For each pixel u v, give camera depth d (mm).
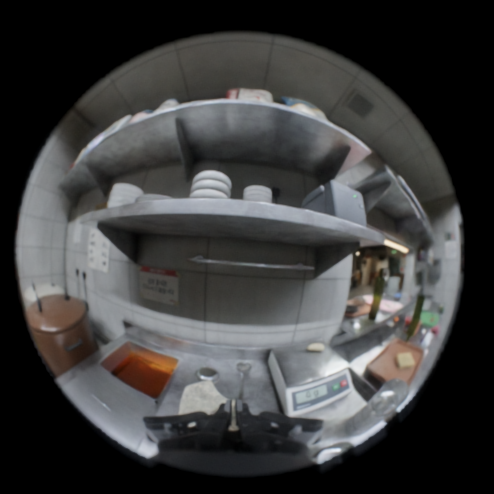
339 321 502
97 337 426
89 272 460
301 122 238
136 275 476
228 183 324
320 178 502
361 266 7021
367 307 617
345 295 505
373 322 401
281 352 396
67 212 406
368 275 6166
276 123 269
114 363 239
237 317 487
